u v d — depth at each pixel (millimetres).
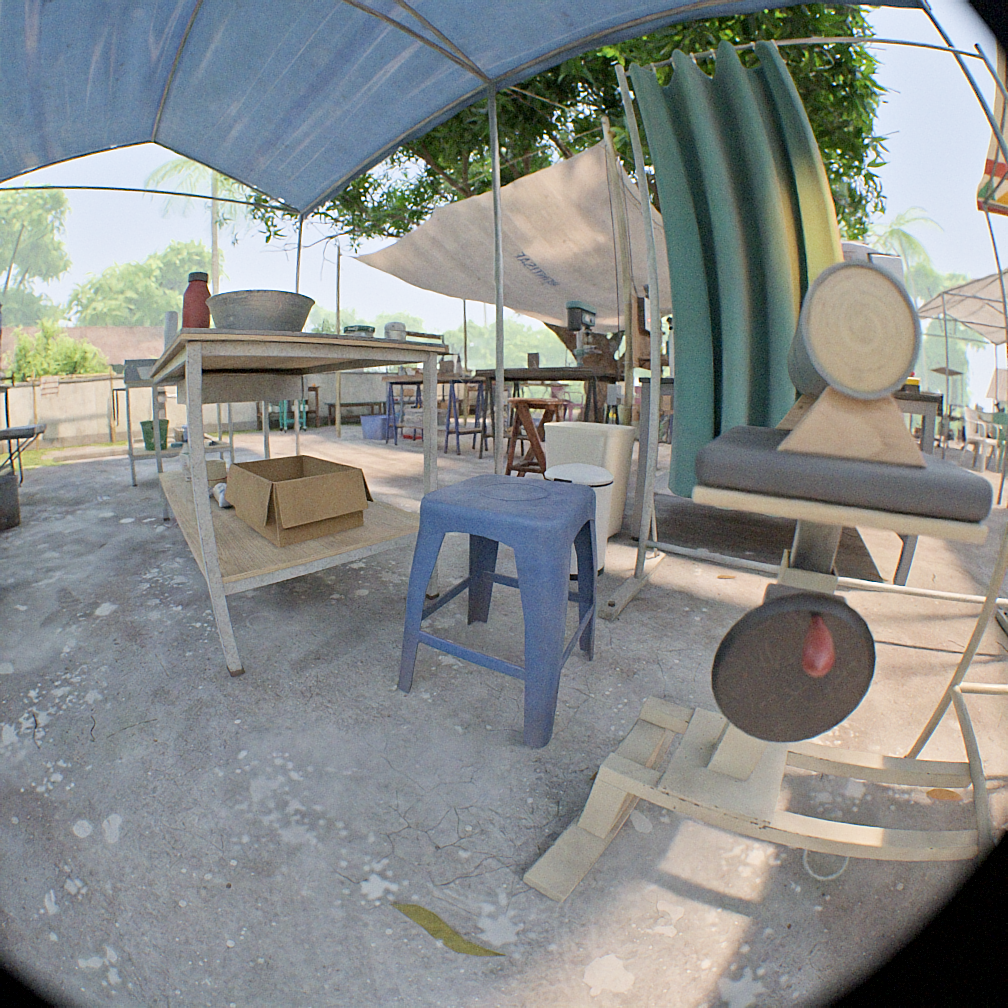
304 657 877
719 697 246
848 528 1402
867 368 153
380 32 1501
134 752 462
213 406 6324
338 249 5272
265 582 827
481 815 456
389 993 146
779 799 329
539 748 599
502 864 359
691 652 820
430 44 1419
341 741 616
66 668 610
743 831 221
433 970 185
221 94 1910
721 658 249
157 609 986
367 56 1684
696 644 848
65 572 1070
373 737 634
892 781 152
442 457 3921
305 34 1472
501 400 2016
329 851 372
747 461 219
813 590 252
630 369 2589
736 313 860
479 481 867
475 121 4913
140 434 5440
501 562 1484
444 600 898
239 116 2166
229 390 1497
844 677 167
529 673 609
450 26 1449
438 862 367
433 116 2138
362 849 383
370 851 381
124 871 217
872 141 1601
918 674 394
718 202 824
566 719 669
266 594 1180
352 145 2537
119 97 1584
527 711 610
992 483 1422
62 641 700
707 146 798
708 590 1119
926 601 623
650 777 334
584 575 867
